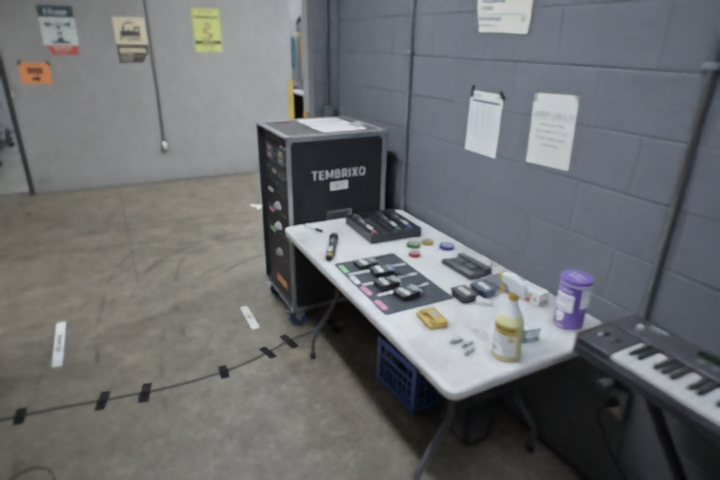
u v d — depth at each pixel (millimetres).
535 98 1971
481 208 2377
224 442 2214
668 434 1419
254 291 3538
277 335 3018
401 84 2826
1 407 2401
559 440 2162
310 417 2368
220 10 5821
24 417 2339
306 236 2566
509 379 1547
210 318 3189
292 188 2694
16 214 4979
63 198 5489
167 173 6194
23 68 5159
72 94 5439
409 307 1893
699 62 1417
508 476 2063
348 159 2790
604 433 1773
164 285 3604
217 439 2230
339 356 2827
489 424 2342
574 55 1781
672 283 1594
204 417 2358
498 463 2126
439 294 1994
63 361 2746
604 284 1825
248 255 4123
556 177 1943
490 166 2272
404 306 1899
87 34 5310
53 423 2307
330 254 2276
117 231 4586
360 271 2181
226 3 5824
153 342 2930
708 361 1345
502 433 2290
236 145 6468
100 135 5705
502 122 2158
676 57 1470
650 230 1631
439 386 1491
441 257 2342
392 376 2483
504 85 2111
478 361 1584
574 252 1924
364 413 2399
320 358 2807
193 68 5907
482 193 2352
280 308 3321
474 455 2165
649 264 1654
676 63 1473
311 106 3574
